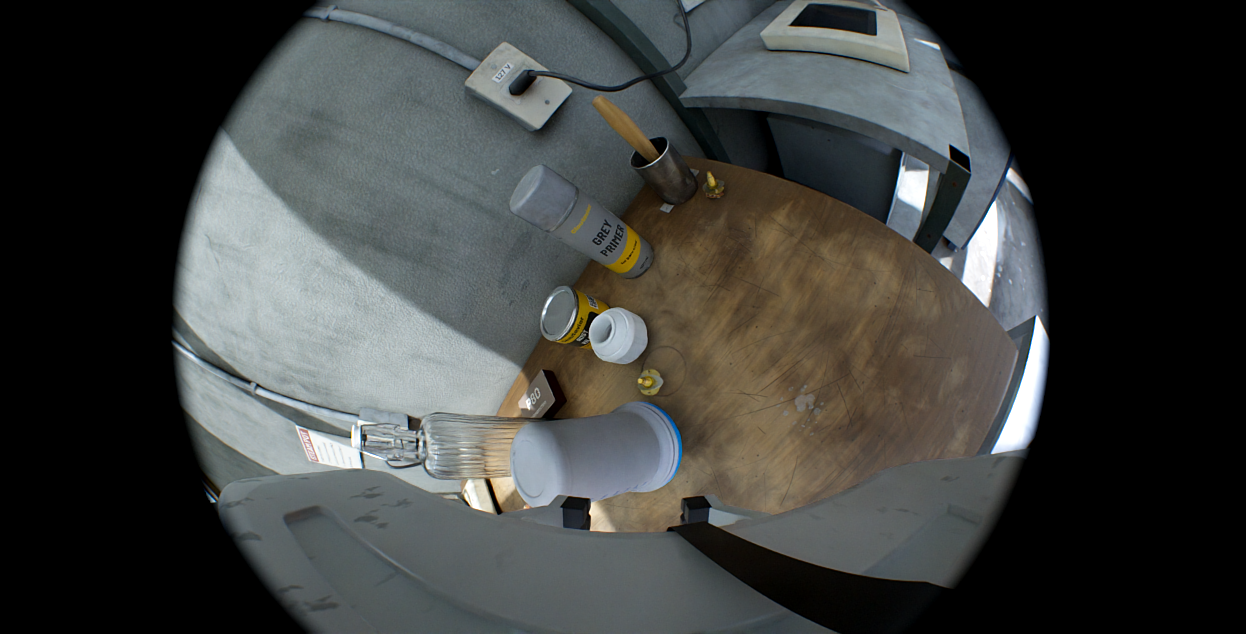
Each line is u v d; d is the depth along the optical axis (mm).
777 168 539
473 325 399
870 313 156
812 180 425
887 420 121
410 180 222
